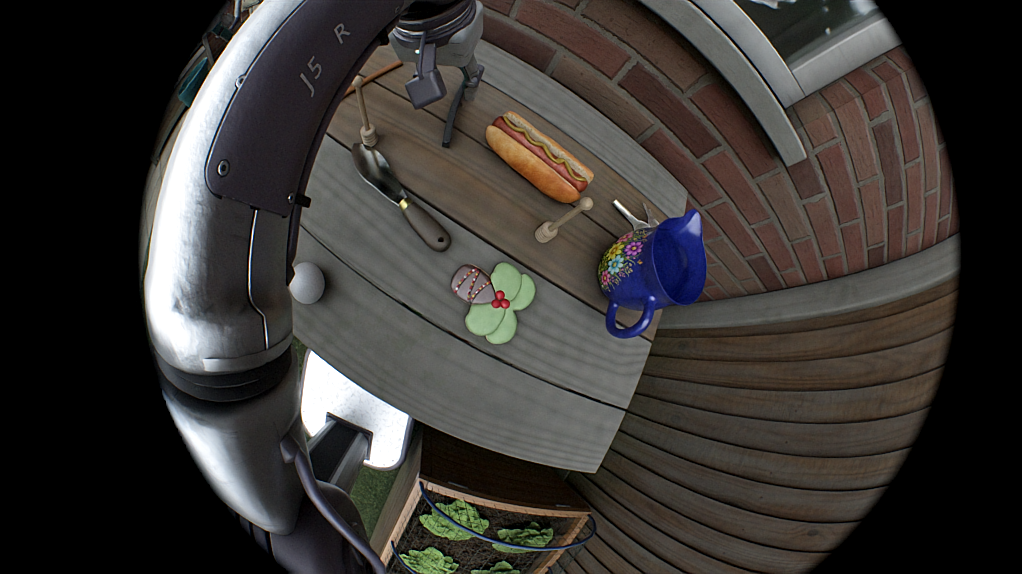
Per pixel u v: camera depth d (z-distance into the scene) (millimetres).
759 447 388
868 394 169
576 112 406
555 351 298
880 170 151
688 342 866
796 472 235
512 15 319
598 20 285
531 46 371
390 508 495
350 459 382
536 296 304
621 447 803
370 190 247
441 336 250
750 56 254
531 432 261
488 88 344
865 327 264
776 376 479
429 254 264
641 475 635
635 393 936
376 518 560
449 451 686
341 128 239
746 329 669
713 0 204
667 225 271
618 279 275
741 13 195
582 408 293
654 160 463
